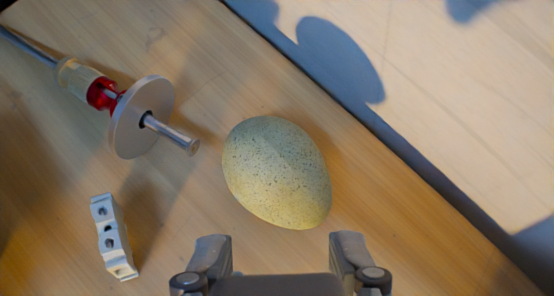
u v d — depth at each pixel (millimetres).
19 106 330
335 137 349
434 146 338
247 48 371
